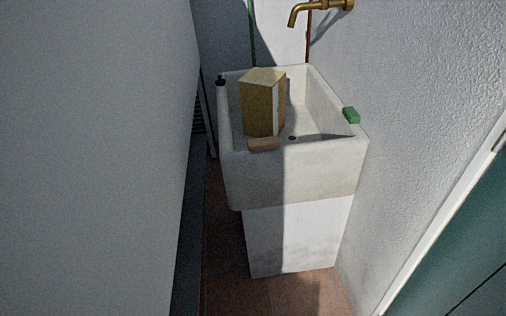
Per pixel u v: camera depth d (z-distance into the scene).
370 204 0.848
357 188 0.930
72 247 0.270
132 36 0.503
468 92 0.447
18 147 0.219
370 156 0.809
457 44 0.456
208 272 1.323
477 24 0.417
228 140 0.819
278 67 1.195
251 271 1.231
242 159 0.758
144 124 0.517
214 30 1.613
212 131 1.952
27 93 0.235
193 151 1.693
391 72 0.650
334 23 0.940
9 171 0.208
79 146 0.301
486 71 0.412
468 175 0.463
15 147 0.216
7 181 0.206
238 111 1.300
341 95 0.964
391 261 0.763
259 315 1.161
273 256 1.166
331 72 1.028
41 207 0.236
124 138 0.421
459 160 0.483
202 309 1.195
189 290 1.041
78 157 0.297
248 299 1.215
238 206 0.885
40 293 0.225
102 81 0.370
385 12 0.642
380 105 0.718
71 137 0.289
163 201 0.581
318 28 1.103
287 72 1.202
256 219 0.977
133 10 0.523
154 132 0.572
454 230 0.518
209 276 1.308
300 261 1.226
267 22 1.620
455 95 0.473
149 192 0.503
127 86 0.455
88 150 0.318
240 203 0.877
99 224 0.324
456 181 0.496
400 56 0.608
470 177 0.460
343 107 0.911
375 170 0.789
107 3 0.412
